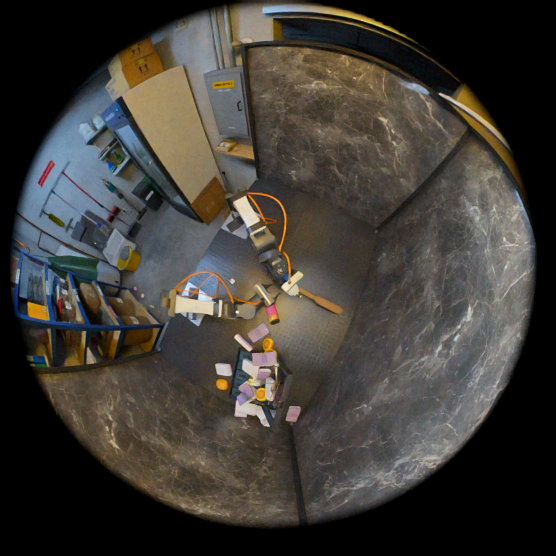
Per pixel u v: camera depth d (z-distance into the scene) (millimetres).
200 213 1768
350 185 816
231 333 840
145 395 391
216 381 754
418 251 477
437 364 194
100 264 1422
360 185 773
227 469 217
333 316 858
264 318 864
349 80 273
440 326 248
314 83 351
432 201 424
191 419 428
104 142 801
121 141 705
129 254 1624
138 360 575
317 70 282
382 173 615
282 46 194
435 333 256
